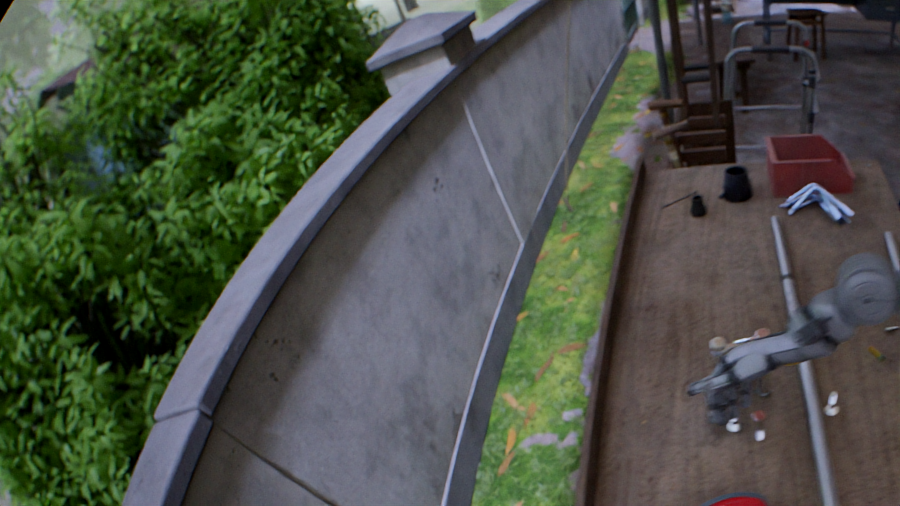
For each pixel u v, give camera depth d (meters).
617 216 2.389
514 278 2.009
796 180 1.091
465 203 1.557
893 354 0.887
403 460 1.269
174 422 0.548
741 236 1.054
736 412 0.658
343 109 2.086
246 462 0.694
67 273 0.772
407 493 1.281
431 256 1.380
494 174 1.740
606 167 2.679
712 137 1.538
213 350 0.613
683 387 0.858
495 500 1.648
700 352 0.894
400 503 1.243
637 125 2.963
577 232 2.354
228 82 1.401
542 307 2.091
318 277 0.885
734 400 0.655
